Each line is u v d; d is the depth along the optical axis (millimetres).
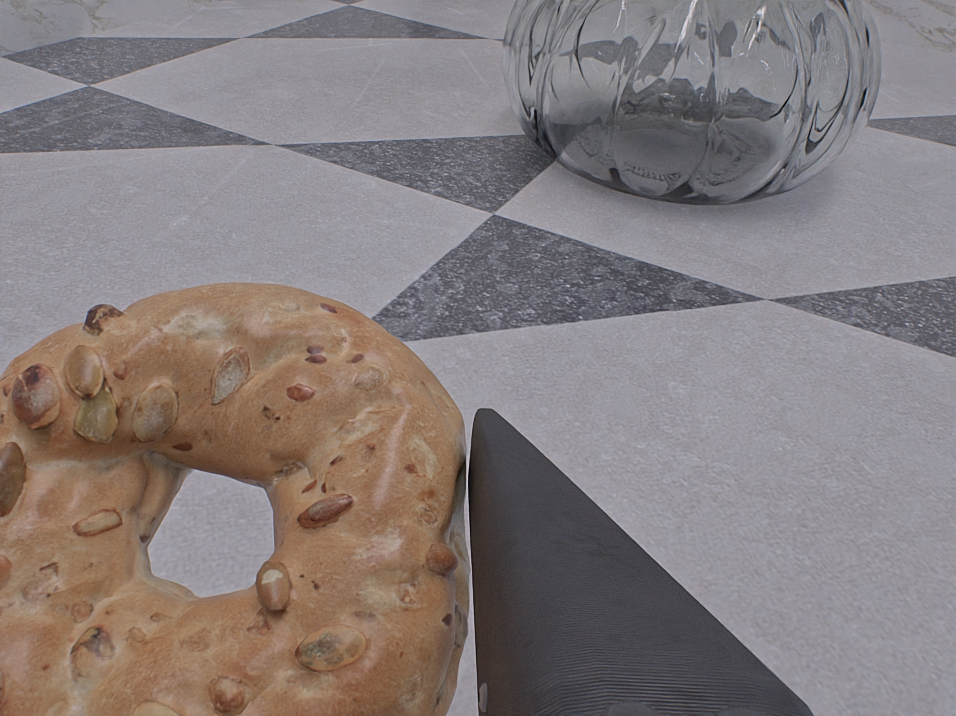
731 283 425
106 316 124
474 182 497
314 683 105
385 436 120
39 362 119
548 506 91
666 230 468
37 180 447
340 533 114
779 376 361
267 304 130
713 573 268
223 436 125
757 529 286
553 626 65
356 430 122
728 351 374
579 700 56
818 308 412
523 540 82
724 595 261
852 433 334
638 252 444
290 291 135
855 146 607
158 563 252
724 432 327
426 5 829
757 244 464
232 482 281
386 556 112
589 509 91
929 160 596
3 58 592
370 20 765
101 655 107
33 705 101
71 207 426
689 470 307
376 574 111
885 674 244
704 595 261
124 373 119
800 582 269
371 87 618
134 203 436
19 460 114
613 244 448
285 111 562
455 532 130
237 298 129
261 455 125
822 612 260
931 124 663
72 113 525
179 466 132
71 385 117
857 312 412
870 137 626
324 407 122
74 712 103
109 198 438
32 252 388
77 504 116
